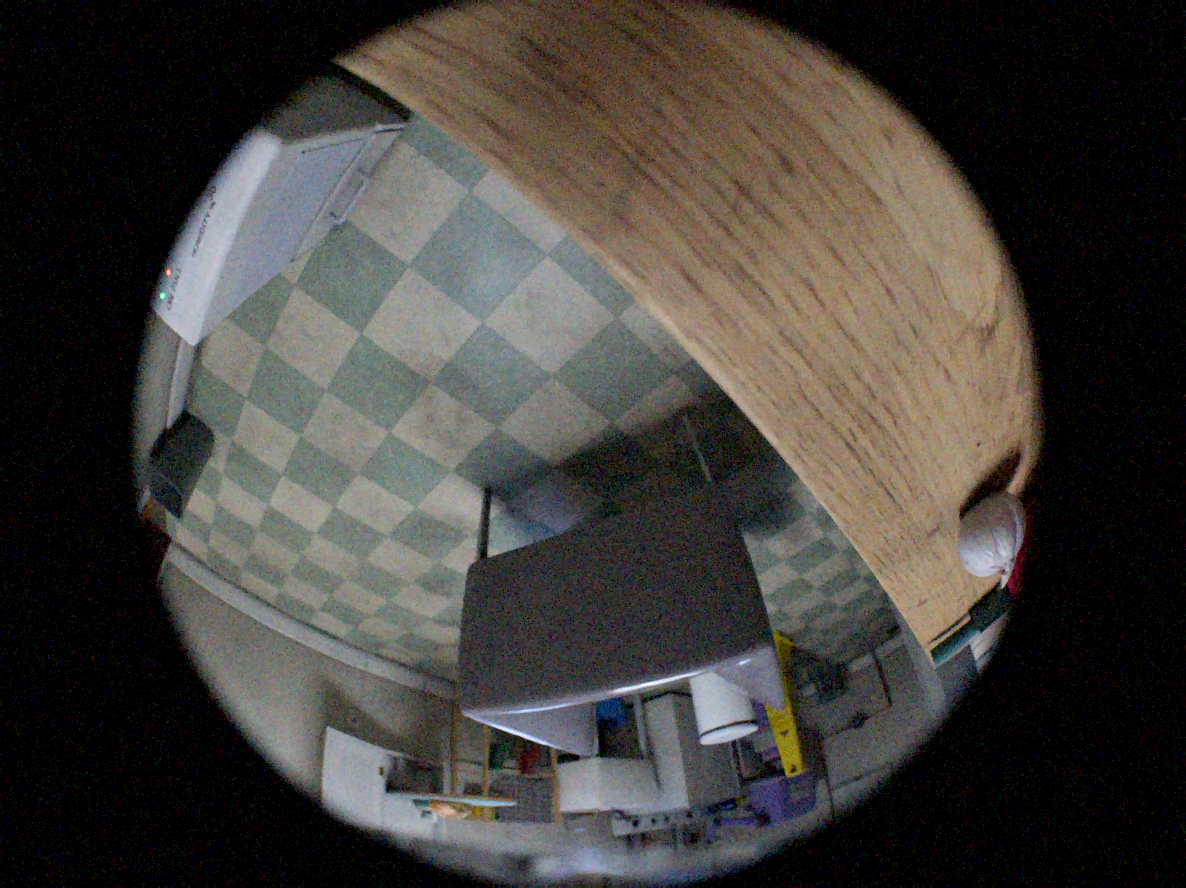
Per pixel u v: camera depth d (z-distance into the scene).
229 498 1.370
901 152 0.075
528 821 1.771
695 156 0.081
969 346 0.114
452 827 1.762
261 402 1.118
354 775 1.495
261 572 1.698
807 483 0.150
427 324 1.034
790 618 2.268
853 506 0.161
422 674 2.416
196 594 1.554
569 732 1.087
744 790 2.582
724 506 0.952
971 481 0.164
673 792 2.276
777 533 1.692
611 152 0.080
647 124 0.076
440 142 0.760
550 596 0.969
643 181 0.084
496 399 1.193
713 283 0.100
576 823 2.322
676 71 0.068
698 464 1.403
